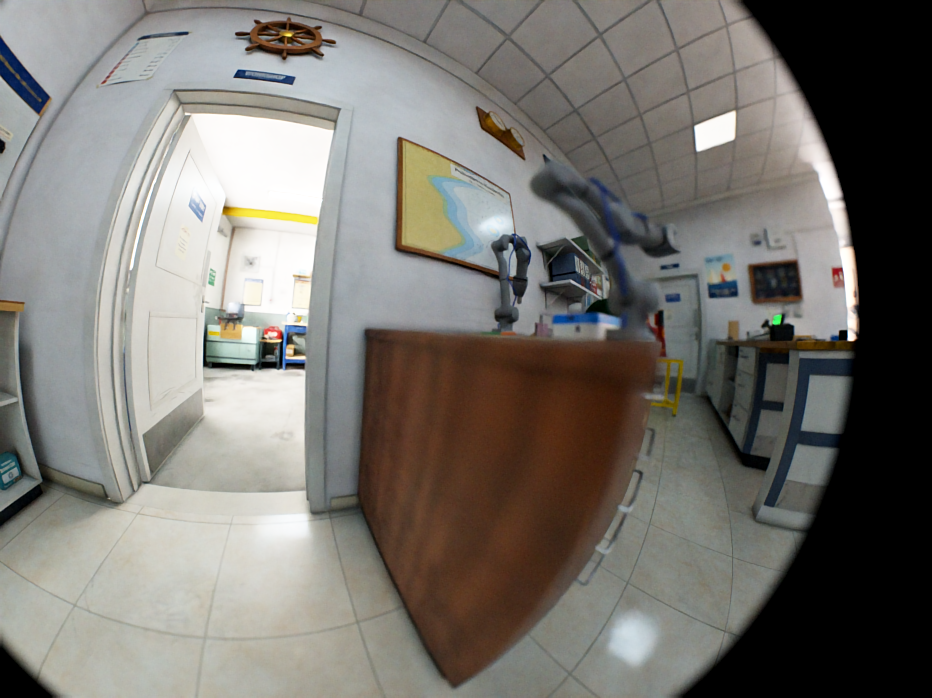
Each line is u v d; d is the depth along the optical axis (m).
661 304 1.874
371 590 0.398
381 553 0.540
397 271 0.897
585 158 1.605
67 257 0.403
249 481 0.857
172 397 0.968
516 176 1.308
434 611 0.228
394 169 0.909
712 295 1.014
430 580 0.274
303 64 0.743
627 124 0.914
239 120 1.394
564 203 0.311
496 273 1.098
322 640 0.227
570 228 1.672
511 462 0.209
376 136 0.882
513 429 0.219
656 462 0.598
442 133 1.042
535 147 1.539
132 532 0.343
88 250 0.447
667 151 0.837
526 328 1.236
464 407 0.311
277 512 0.698
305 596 0.356
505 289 0.871
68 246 0.402
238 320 3.162
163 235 0.790
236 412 1.638
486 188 1.114
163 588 0.225
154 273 0.772
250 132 1.566
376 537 0.557
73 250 0.415
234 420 1.486
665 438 0.759
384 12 0.735
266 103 0.732
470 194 1.054
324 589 0.390
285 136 1.685
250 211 3.128
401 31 0.878
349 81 0.836
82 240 0.432
